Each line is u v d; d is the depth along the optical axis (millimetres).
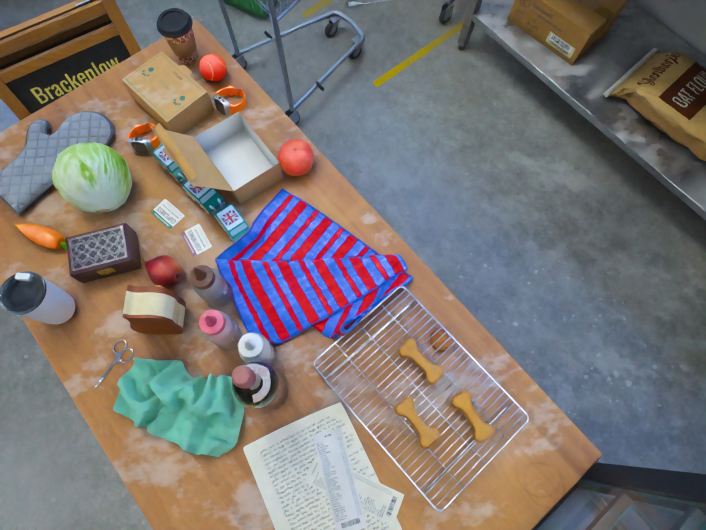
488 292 1977
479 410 932
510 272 2007
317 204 1106
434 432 903
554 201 2118
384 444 935
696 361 1889
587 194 2131
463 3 2495
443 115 2264
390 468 921
